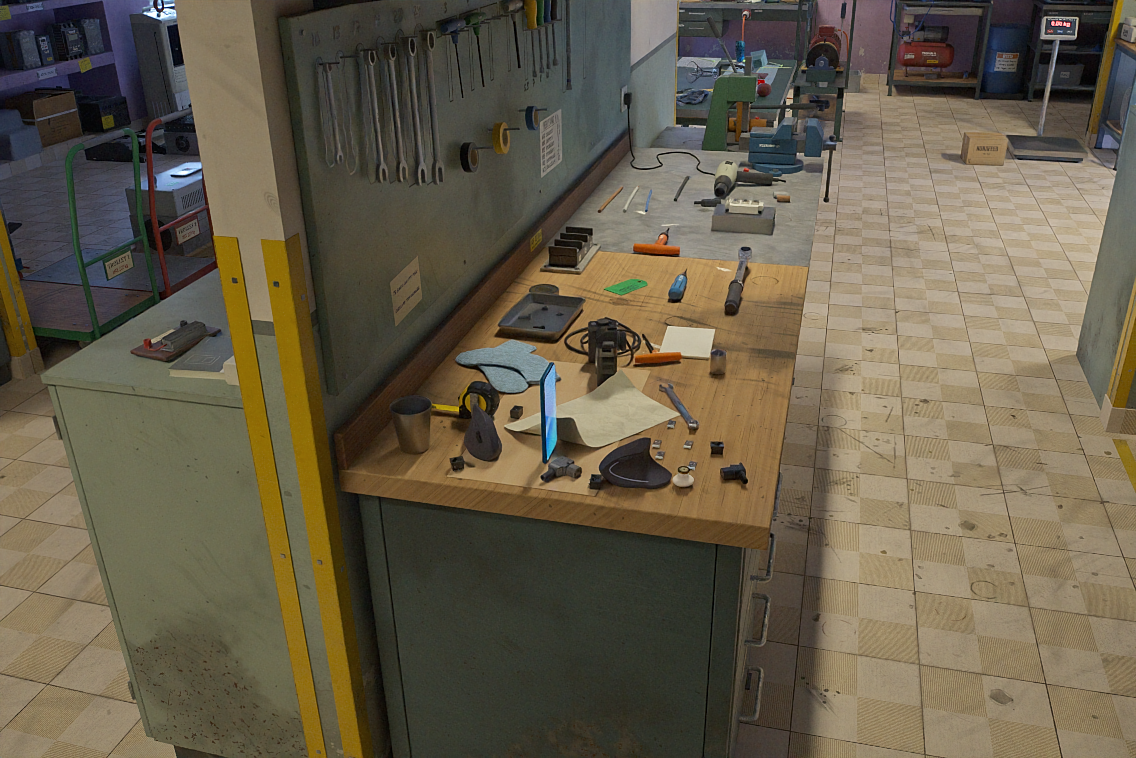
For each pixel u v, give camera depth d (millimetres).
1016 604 2722
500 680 1840
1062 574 2837
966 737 2298
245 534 1857
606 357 1916
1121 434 3555
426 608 1809
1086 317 4049
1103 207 6066
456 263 2115
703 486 1628
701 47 10197
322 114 1501
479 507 1648
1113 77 7183
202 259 4836
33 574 2897
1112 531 3022
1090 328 3972
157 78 8109
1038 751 2255
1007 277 4994
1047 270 5079
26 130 7170
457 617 1799
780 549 2968
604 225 2892
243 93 1385
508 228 2433
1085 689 2427
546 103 2636
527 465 1692
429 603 1801
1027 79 9268
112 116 7950
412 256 1886
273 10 1379
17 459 3496
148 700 2156
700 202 3046
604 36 3184
